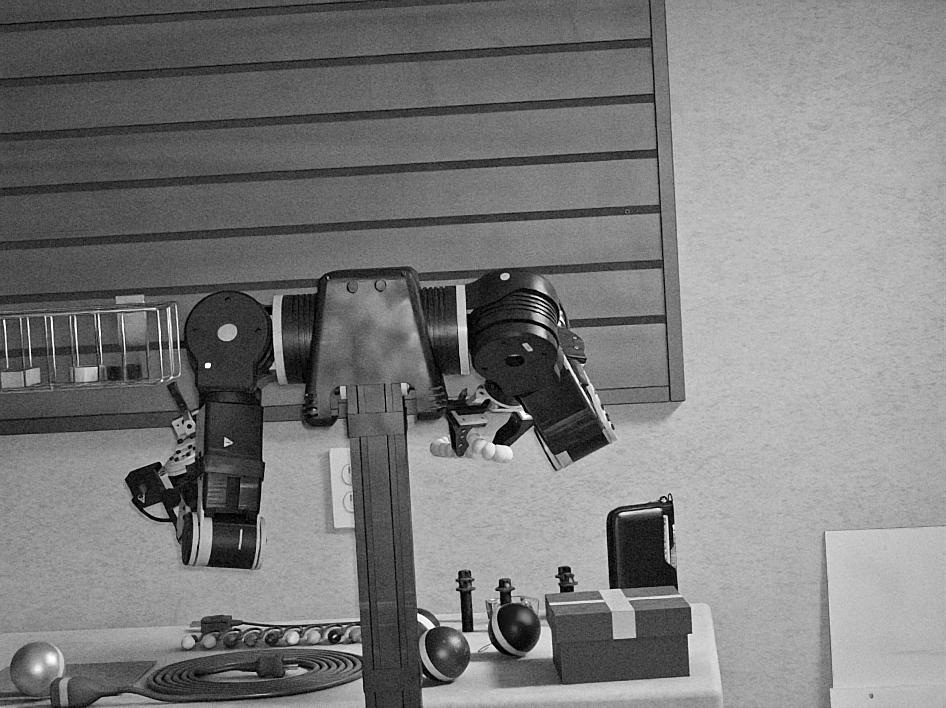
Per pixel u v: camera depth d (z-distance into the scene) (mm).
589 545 3306
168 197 3299
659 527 3163
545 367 2556
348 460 3318
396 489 2564
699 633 3038
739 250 3263
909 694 3250
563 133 3251
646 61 3236
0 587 3374
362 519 2557
